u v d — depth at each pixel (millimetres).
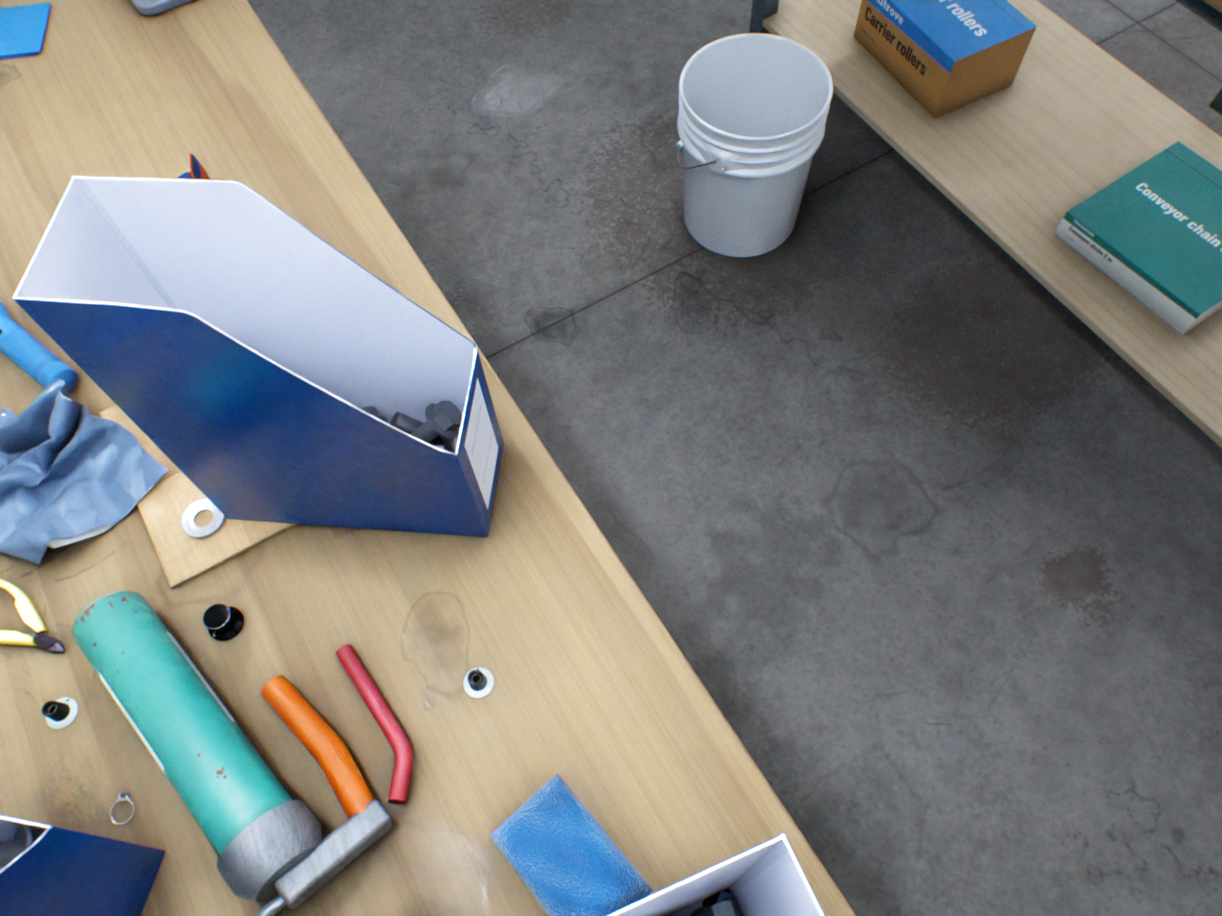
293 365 782
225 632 784
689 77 1914
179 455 729
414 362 761
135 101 1112
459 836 710
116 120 1098
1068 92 1988
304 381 600
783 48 1927
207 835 673
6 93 1126
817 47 2087
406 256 984
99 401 911
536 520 833
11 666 787
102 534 843
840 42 2091
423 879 696
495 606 796
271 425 664
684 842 701
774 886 478
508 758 735
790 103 2016
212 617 778
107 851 639
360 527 826
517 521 833
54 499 841
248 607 804
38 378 900
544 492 846
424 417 840
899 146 1937
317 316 716
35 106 1114
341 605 801
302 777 735
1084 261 1774
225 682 773
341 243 996
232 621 784
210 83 1123
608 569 808
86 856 617
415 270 975
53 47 1163
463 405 815
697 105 2009
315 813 722
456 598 800
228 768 682
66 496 837
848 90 2018
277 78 1123
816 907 394
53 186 1051
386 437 660
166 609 806
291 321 725
